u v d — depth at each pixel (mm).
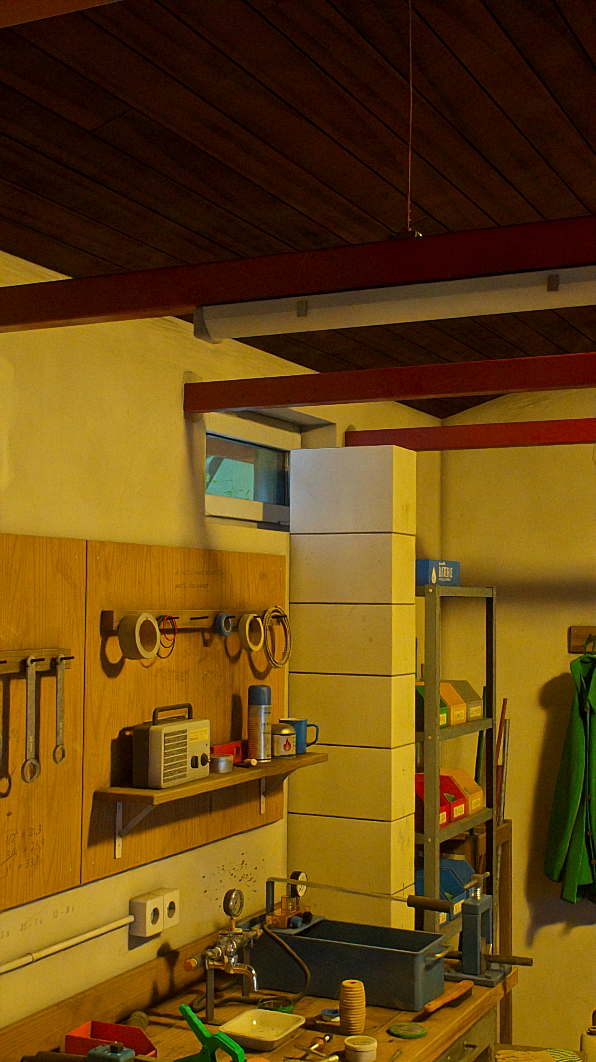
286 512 4111
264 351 3754
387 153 2724
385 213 3025
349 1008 2918
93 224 2689
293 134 2539
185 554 3299
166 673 3209
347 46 2280
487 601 4442
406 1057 2788
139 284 2198
